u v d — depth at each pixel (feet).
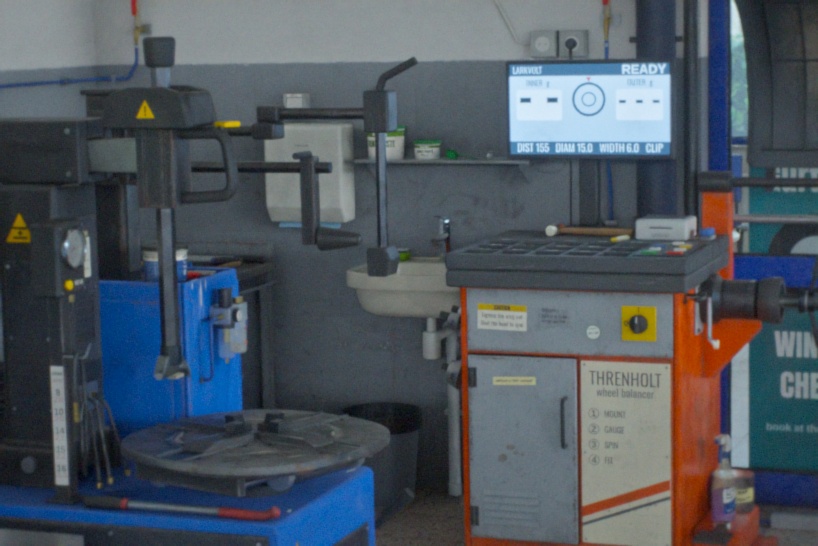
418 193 21.875
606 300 18.251
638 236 19.326
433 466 22.246
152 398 16.875
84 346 16.063
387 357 22.267
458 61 21.509
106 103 15.388
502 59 21.331
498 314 18.639
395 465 21.502
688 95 19.738
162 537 14.869
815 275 18.449
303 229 16.466
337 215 21.853
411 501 21.795
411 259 21.884
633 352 18.226
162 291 15.672
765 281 18.575
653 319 18.103
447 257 18.585
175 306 15.705
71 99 22.558
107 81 23.048
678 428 18.178
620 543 18.507
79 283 15.261
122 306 16.859
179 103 15.166
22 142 15.698
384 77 16.243
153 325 16.778
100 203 17.145
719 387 19.908
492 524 18.886
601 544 18.589
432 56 21.606
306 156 16.316
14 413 15.972
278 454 14.945
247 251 22.552
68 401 15.303
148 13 22.746
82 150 15.576
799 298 18.463
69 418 15.324
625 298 18.185
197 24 22.546
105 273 17.219
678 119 20.743
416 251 21.974
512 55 21.286
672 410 18.175
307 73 22.151
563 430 18.368
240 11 22.338
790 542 19.784
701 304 18.662
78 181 15.569
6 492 15.771
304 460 14.723
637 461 18.343
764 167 19.622
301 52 22.142
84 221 16.012
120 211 17.086
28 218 15.695
